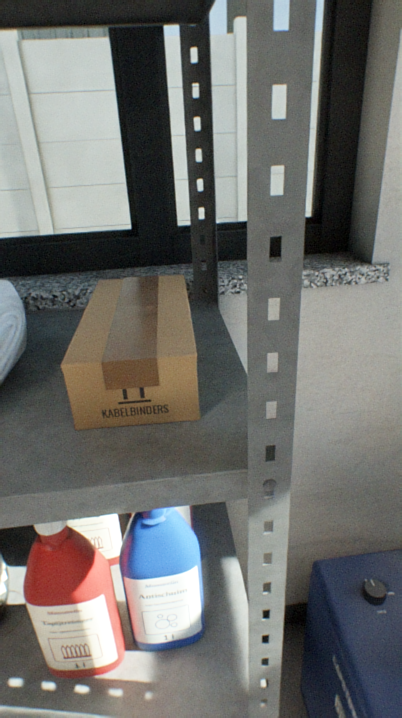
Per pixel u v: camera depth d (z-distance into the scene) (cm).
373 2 67.6
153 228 78.8
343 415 89.5
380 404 89.4
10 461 38.3
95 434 41.3
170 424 42.2
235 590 70.4
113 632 57.8
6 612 68.9
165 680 59.2
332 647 75.3
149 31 66.2
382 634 70.1
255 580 41.7
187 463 37.0
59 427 42.6
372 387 87.3
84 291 71.6
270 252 83.2
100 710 56.5
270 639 46.1
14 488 35.3
